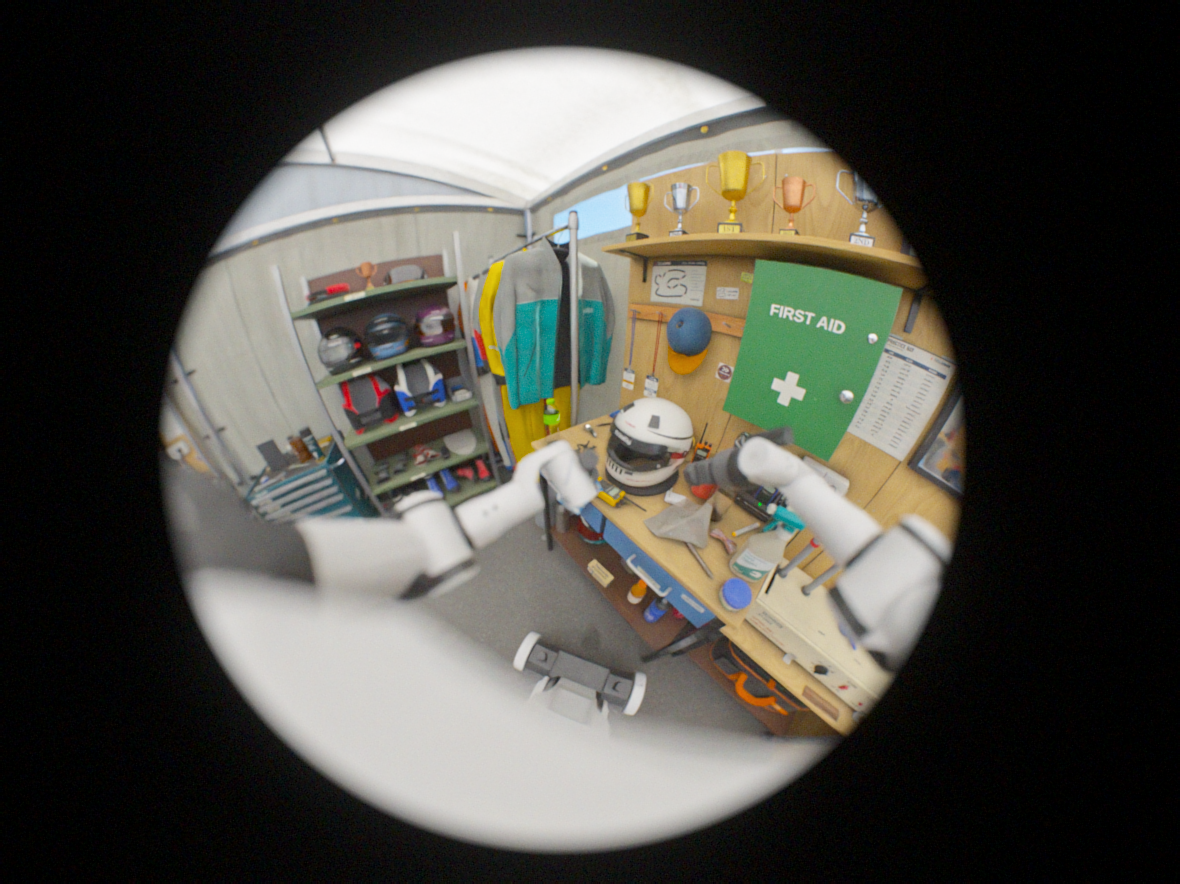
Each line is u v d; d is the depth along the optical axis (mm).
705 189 451
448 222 1078
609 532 706
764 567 404
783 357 440
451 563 253
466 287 1214
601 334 1065
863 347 266
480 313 958
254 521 70
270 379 859
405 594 211
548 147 678
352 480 1208
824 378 368
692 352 713
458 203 1023
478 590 1235
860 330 259
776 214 344
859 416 377
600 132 543
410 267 1079
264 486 760
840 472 458
